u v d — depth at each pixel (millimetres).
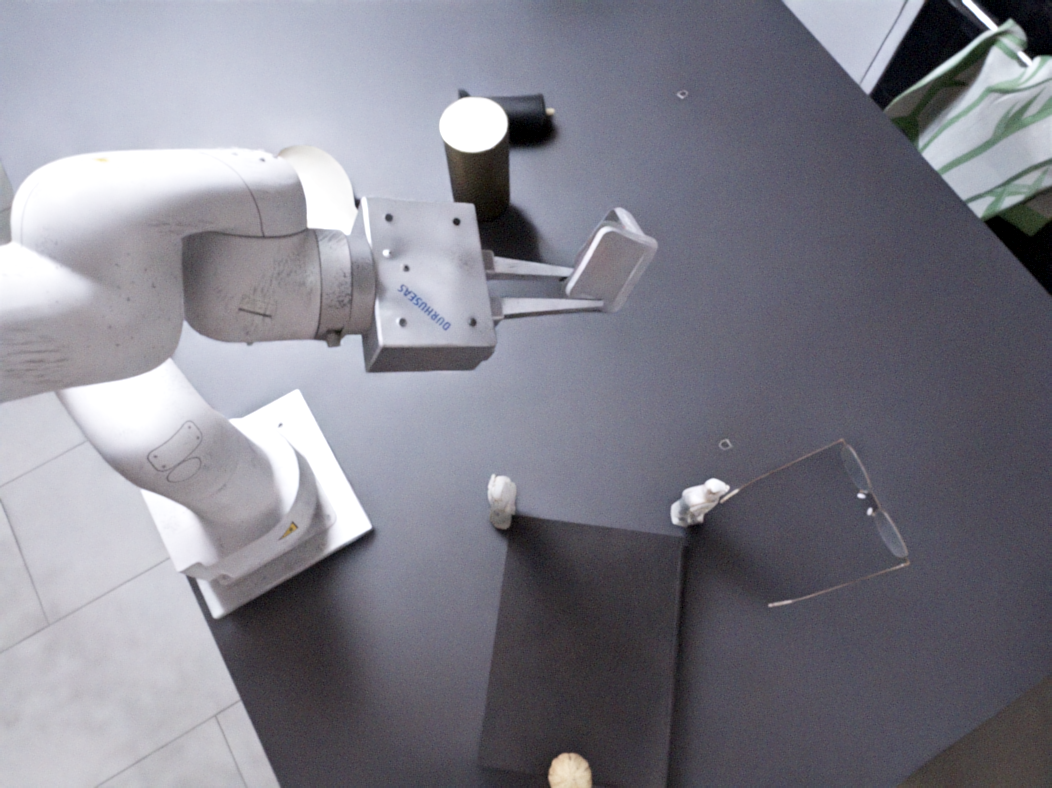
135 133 982
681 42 1026
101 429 554
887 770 743
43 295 397
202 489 624
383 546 813
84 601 1479
